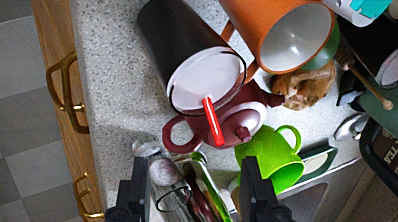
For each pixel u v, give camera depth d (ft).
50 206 7.027
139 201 0.676
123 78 1.583
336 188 3.290
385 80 1.793
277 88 1.959
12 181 6.215
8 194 6.369
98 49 1.443
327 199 3.369
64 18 2.431
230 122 1.671
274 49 1.476
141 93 1.678
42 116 5.631
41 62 5.049
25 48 4.818
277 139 2.072
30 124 5.631
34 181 6.432
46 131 5.846
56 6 2.557
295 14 1.482
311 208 3.505
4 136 5.566
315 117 2.401
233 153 2.280
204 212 1.889
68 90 1.975
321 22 1.401
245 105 1.661
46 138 5.936
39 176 6.406
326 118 2.465
